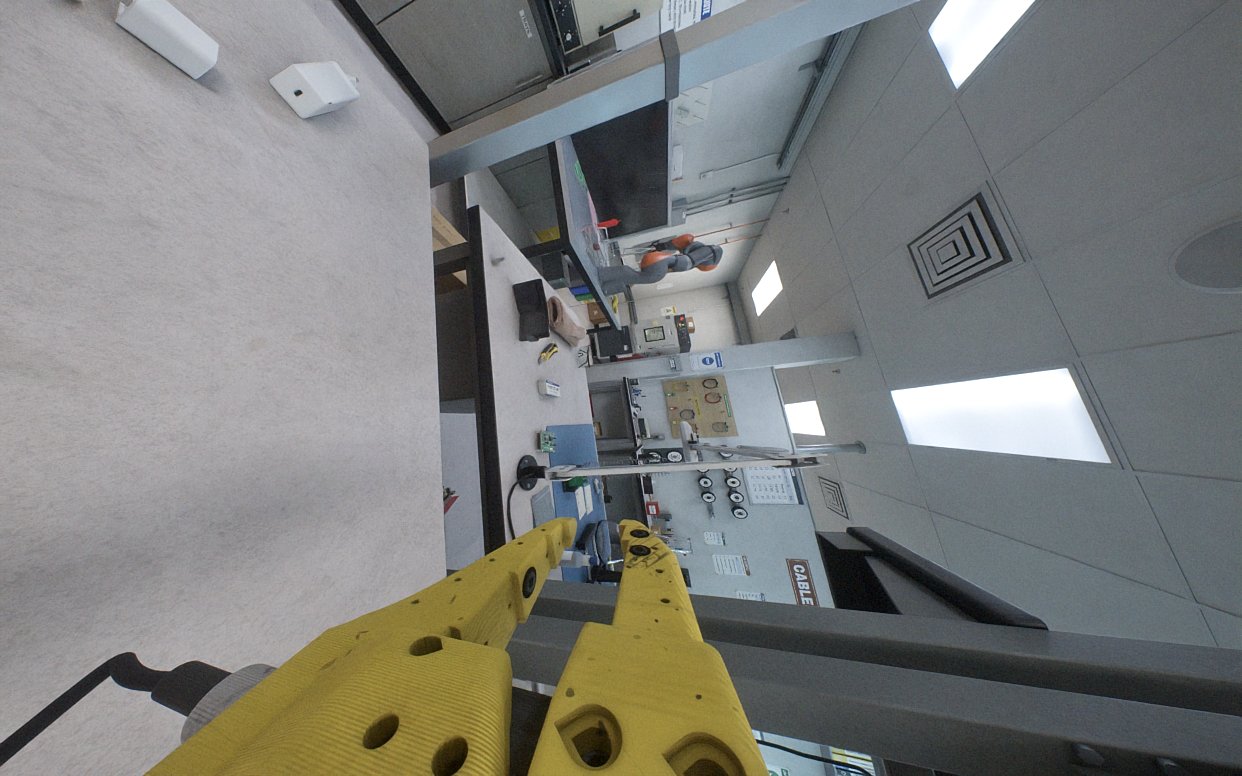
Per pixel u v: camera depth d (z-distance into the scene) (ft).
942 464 6.785
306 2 4.249
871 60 6.629
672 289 19.540
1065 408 4.511
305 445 0.836
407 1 4.700
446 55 5.401
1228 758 0.618
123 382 0.571
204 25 0.792
